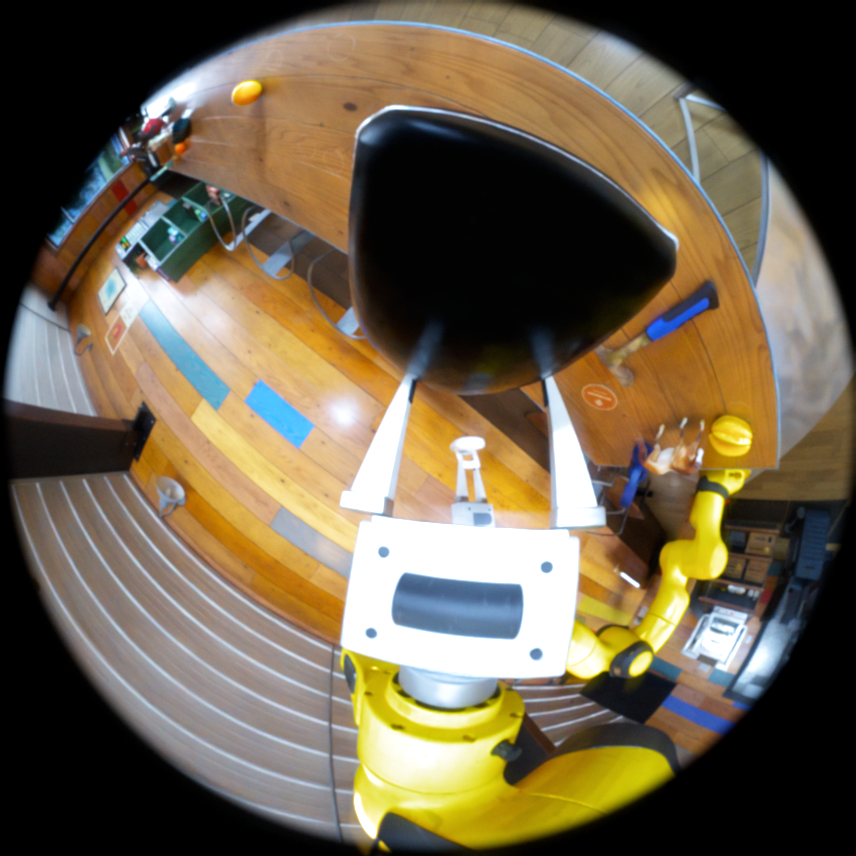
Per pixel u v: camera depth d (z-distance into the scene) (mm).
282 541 1607
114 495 861
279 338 1724
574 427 754
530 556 102
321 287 1839
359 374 1879
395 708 67
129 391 1232
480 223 51
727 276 138
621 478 1335
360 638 93
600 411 600
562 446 137
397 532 119
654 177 121
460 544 111
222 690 505
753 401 204
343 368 1849
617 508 2500
